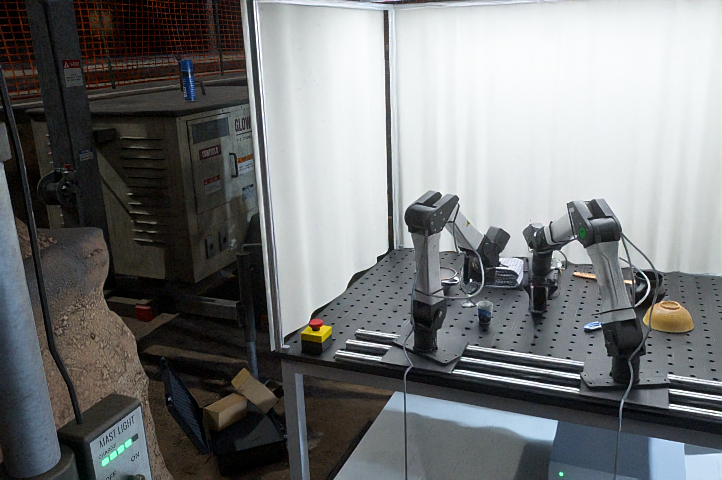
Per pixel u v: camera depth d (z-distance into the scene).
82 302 1.370
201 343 3.962
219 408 2.855
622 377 1.572
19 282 0.864
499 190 2.540
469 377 1.675
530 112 2.423
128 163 3.467
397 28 2.518
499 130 2.473
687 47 2.166
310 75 1.982
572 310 2.086
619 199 2.376
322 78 2.046
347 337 1.958
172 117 3.273
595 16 2.252
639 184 2.344
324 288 2.191
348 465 2.401
